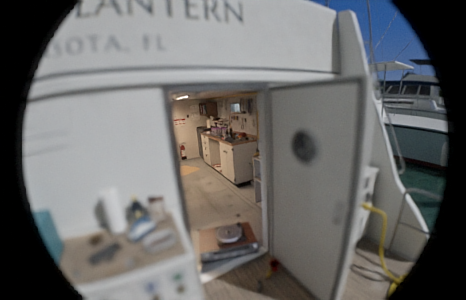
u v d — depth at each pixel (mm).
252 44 1486
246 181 3708
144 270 832
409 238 1618
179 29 1206
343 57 1989
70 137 1012
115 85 1062
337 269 1186
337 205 1095
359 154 959
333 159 1107
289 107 1355
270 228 1876
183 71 1239
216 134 4358
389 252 1728
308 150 1269
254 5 1440
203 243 2016
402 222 1604
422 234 1485
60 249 881
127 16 1043
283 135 1465
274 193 1707
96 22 966
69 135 1008
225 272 1792
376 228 1959
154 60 1167
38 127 909
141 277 806
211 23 1302
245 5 1403
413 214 1581
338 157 1074
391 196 1777
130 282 783
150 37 1131
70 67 945
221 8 1317
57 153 988
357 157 970
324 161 1168
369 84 847
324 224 1243
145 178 1275
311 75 1814
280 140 1506
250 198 3200
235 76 1427
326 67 1949
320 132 1158
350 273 1610
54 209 1016
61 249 894
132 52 1097
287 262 1699
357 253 1833
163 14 1141
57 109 951
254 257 1959
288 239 1633
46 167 965
